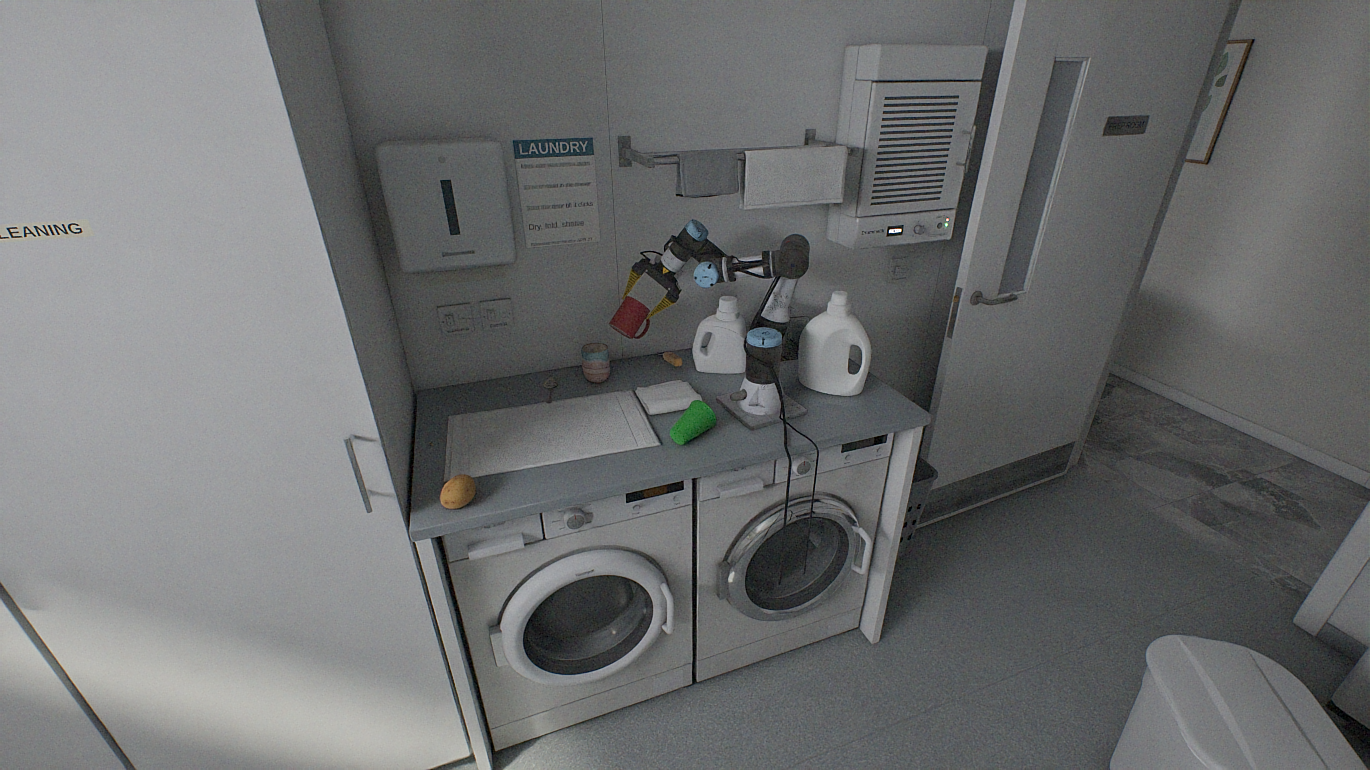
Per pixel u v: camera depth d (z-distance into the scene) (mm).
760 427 1545
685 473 1388
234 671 1243
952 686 1884
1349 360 2766
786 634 1936
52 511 996
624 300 1714
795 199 1617
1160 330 3515
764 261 1444
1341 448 2843
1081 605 2168
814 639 2004
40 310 877
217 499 1081
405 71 1400
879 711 1811
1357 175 2642
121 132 824
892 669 1938
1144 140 2091
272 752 1366
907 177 1813
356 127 1414
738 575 1659
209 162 872
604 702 1765
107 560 1060
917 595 2211
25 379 906
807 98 1769
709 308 1958
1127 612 2139
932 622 2102
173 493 1051
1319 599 2015
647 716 1799
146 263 897
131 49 793
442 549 1407
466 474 1363
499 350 1770
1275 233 2943
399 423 1381
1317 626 2033
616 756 1694
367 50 1359
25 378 905
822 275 2058
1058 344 2389
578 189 1649
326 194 1036
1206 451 3040
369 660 1351
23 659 1082
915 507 2235
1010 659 1970
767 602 1789
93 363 927
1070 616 2124
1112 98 1941
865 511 1806
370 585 1268
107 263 881
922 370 2428
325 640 1288
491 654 1527
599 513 1449
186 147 856
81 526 1021
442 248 1477
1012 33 1701
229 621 1191
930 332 2352
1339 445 2848
